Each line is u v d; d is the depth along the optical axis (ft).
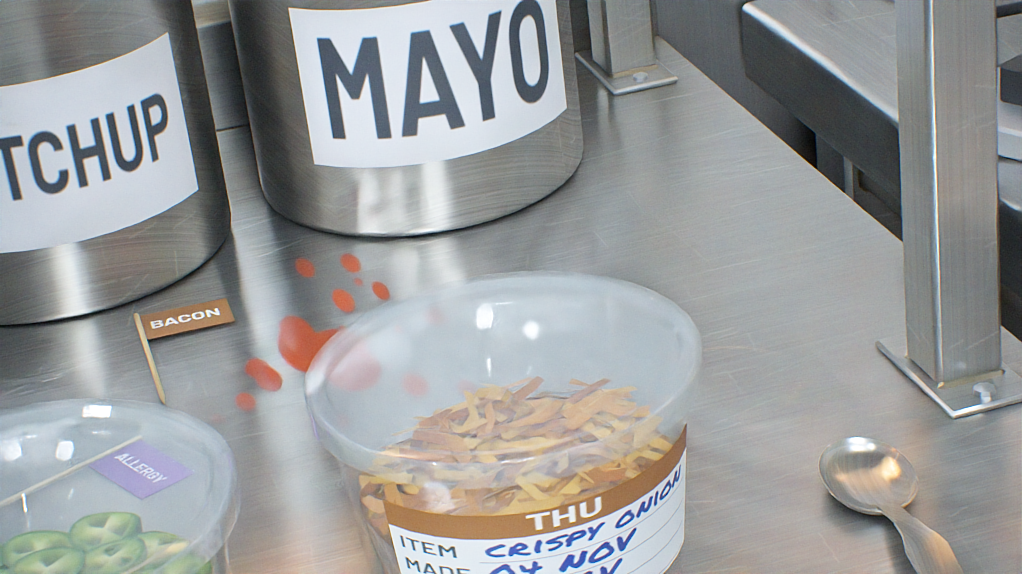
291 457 2.624
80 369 2.885
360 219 3.118
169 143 3.006
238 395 2.774
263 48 3.082
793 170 3.181
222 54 3.514
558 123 3.171
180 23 3.012
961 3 2.388
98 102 2.909
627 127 3.389
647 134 3.357
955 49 2.408
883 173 3.384
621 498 2.139
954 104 2.435
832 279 2.870
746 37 3.814
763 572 2.308
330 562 2.415
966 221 2.499
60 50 2.861
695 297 2.869
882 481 2.425
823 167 3.839
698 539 2.375
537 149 3.141
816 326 2.763
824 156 3.823
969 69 2.423
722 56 3.847
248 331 2.926
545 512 2.109
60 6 2.842
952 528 2.342
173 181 3.025
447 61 3.013
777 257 2.943
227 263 3.120
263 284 3.047
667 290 2.895
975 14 2.398
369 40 2.990
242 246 3.164
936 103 2.428
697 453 2.529
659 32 3.794
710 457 2.519
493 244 3.084
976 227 2.506
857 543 2.336
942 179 2.468
